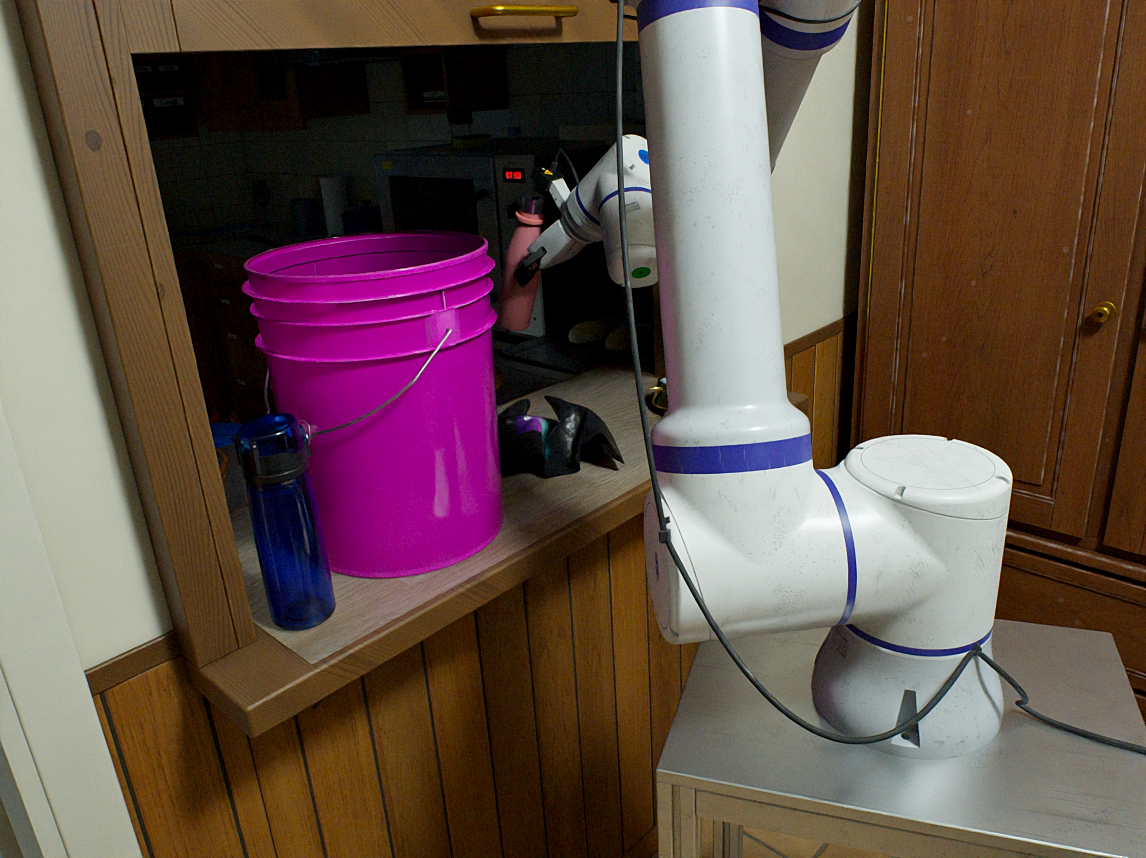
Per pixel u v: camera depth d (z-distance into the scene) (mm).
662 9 818
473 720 1332
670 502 843
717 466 815
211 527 909
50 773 871
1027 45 1492
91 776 903
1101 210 1489
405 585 1065
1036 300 1605
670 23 814
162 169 4225
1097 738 896
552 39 1132
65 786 885
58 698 862
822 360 1921
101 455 861
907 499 822
